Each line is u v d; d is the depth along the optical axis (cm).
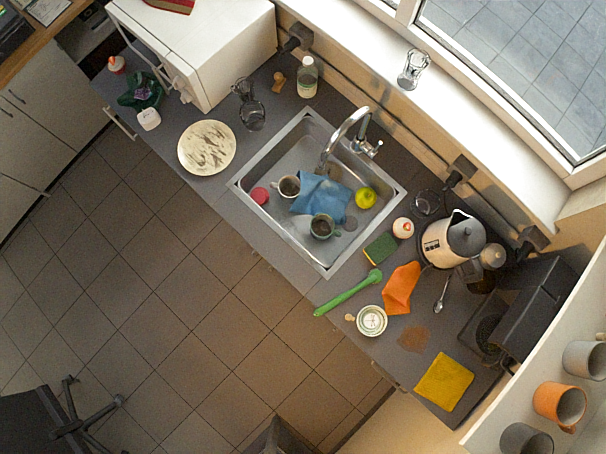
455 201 132.2
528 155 105.9
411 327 124.8
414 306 126.0
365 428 190.3
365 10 113.8
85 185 225.6
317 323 212.8
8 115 150.4
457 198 132.4
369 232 129.9
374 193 141.8
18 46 136.1
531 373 74.3
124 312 212.8
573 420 64.4
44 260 217.4
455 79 109.8
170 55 112.0
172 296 214.7
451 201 132.1
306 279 127.4
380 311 124.2
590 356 73.2
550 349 75.1
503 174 104.8
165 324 212.0
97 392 204.4
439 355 121.6
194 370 207.8
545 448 64.9
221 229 221.3
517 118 102.6
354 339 124.2
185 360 208.7
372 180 140.8
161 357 208.8
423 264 128.4
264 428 202.6
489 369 122.3
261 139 135.5
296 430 202.7
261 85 139.2
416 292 126.8
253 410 204.3
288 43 122.9
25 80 149.1
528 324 93.2
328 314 125.5
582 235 95.3
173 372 207.4
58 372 205.9
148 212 222.8
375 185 142.4
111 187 225.3
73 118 193.7
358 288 123.4
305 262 128.3
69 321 211.3
